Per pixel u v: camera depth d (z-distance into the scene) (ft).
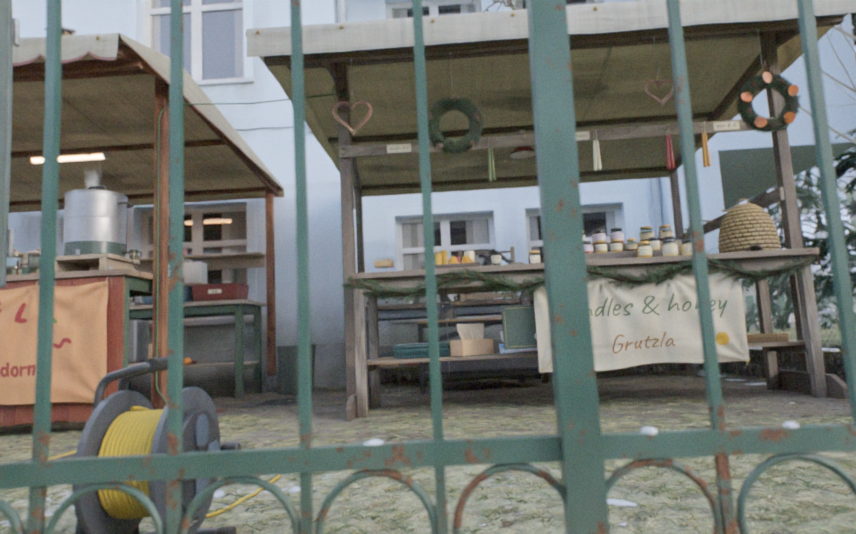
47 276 2.847
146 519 4.937
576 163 2.743
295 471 2.677
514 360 15.176
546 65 2.808
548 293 2.758
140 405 4.231
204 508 4.144
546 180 2.739
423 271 10.999
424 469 6.153
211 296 17.149
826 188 2.740
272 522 4.660
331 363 19.178
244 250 20.394
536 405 11.326
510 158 17.782
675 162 18.626
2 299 11.171
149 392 19.318
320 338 19.309
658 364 18.793
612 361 10.545
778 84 10.593
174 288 2.813
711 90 14.679
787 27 10.810
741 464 5.797
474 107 10.763
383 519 4.575
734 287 10.619
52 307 2.861
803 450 2.594
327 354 19.219
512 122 15.748
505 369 14.977
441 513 2.633
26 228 20.213
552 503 4.724
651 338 10.534
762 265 10.874
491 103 14.622
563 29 2.826
